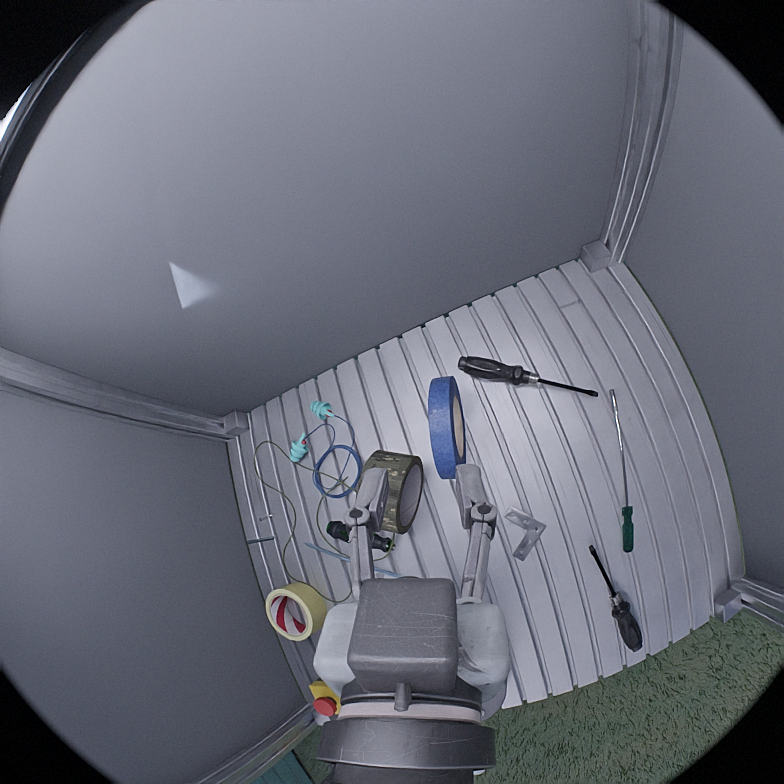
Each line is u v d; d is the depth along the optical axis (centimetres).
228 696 30.2
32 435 22.3
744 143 7.7
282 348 45.3
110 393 35.1
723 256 19.0
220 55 9.6
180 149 15.0
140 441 41.3
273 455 56.8
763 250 12.5
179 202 19.2
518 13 9.5
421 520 44.4
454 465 34.4
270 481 55.2
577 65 13.6
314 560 48.6
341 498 49.6
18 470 18.7
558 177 27.8
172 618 31.6
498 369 42.9
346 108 17.2
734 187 12.3
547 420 41.4
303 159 20.5
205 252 25.3
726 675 41.9
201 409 53.1
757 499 20.8
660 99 12.5
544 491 39.4
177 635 30.4
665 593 28.5
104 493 31.3
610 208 32.8
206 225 22.6
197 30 7.0
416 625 5.5
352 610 8.0
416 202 28.5
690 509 29.8
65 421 28.4
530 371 42.1
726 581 23.7
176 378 41.6
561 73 14.8
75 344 25.6
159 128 12.5
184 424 48.2
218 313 33.7
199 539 44.6
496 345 46.5
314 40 11.0
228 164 18.2
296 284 34.4
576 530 36.3
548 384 41.1
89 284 20.6
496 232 35.4
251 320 37.2
